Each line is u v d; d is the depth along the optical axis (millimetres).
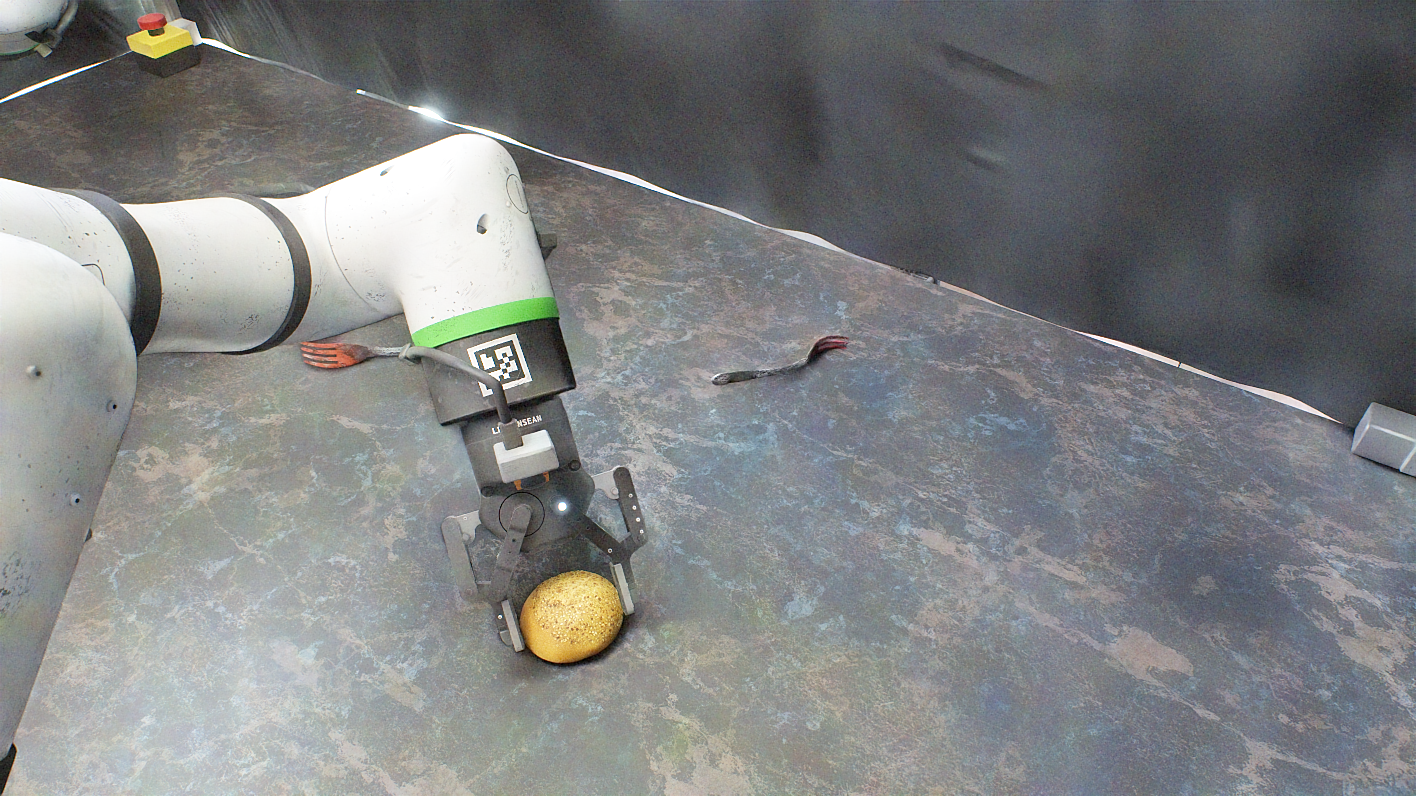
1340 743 625
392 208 625
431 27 1229
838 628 700
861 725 642
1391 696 650
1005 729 638
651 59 1065
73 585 734
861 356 932
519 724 645
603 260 1061
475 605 718
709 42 1012
